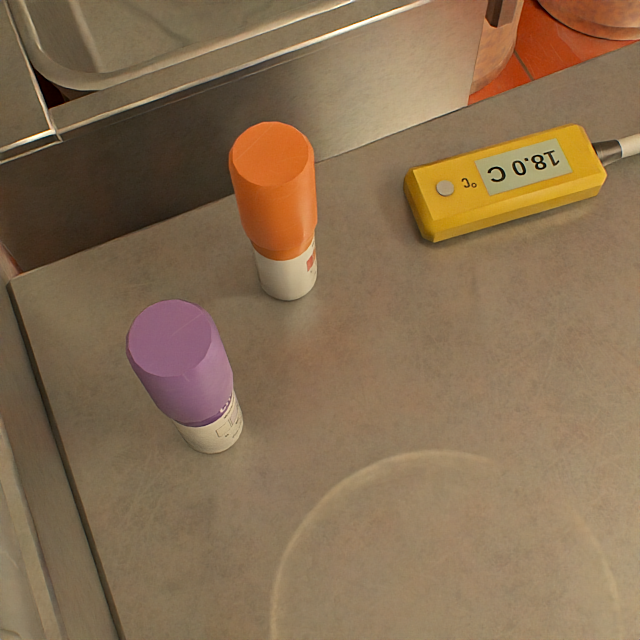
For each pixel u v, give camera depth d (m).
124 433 0.475
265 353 0.491
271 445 0.471
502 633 0.433
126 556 0.450
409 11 0.612
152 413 0.479
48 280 0.511
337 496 0.460
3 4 0.616
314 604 0.440
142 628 0.437
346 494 0.460
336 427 0.474
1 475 0.376
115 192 0.658
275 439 0.472
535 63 1.646
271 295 0.502
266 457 0.469
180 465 0.468
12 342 0.470
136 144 0.620
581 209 0.522
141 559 0.450
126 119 0.593
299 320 0.499
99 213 0.673
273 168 0.394
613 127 0.544
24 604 0.216
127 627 0.437
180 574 0.446
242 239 0.519
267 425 0.475
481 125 0.546
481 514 0.455
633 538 0.449
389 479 0.463
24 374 0.468
